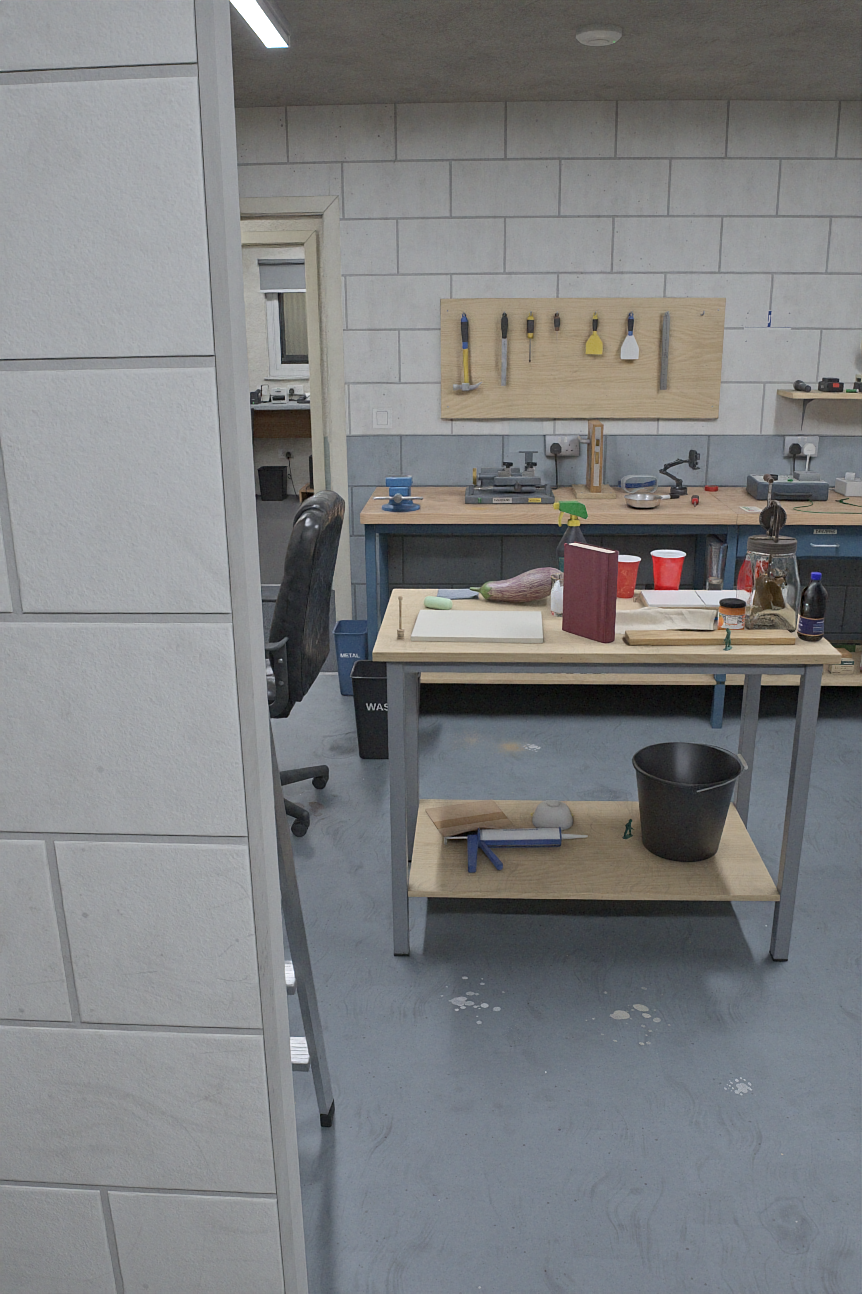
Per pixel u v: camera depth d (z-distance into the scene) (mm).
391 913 2922
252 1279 1174
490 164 4175
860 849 3237
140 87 796
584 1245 1844
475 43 3221
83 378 868
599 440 4177
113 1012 1066
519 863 2789
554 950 2740
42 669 951
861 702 4485
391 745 2536
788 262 4236
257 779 1036
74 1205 1152
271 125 4166
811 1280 1760
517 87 3846
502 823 3002
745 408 4426
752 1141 2078
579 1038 2398
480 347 4376
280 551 7552
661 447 4494
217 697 951
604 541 4633
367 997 2555
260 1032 1068
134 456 886
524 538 4646
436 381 4453
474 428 4507
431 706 4492
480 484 4581
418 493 4402
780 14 2887
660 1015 2474
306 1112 2176
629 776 3785
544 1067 2305
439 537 4663
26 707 963
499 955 2722
